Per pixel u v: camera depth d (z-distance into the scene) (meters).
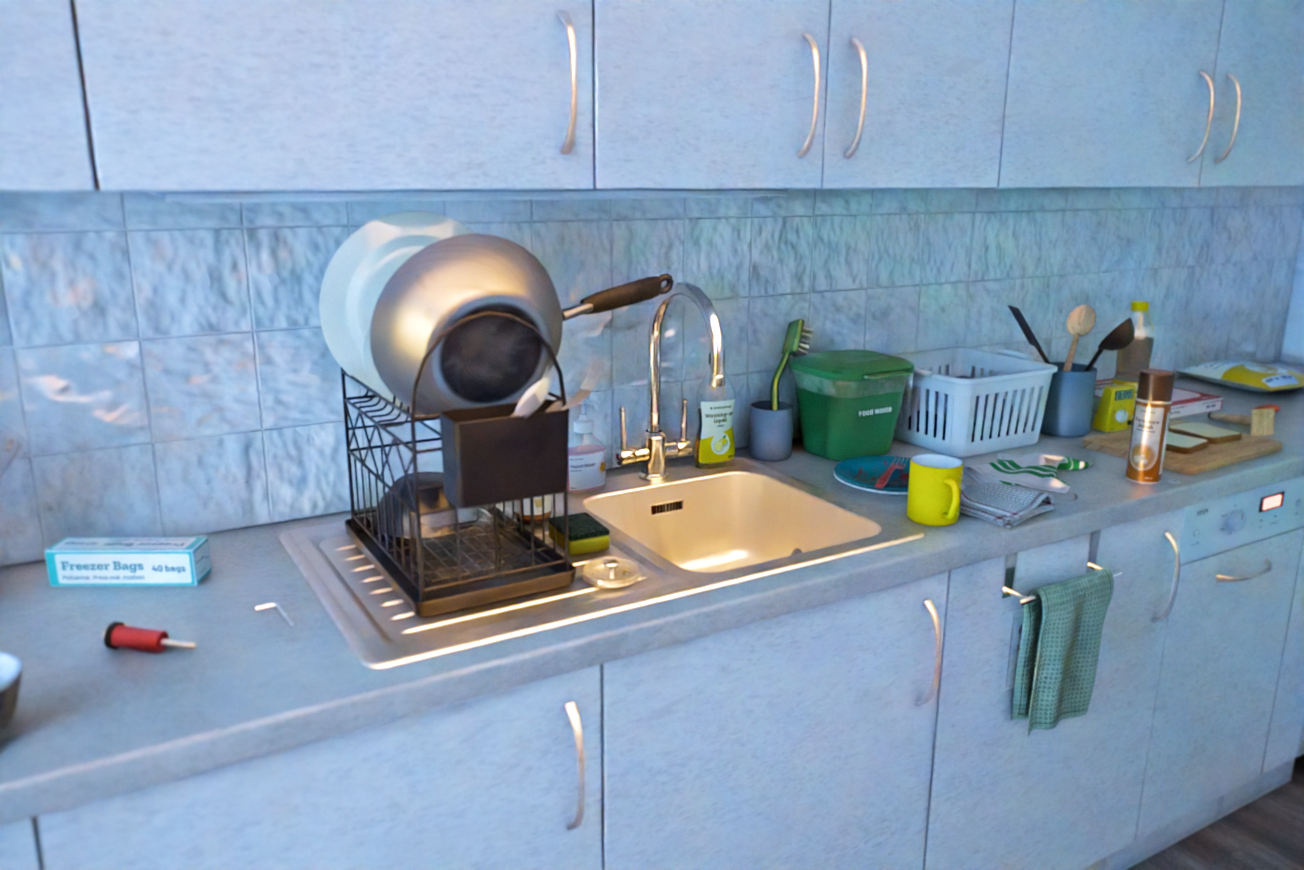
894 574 1.464
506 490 1.222
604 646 1.225
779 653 1.407
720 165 1.490
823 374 1.885
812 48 1.499
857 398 1.893
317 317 1.544
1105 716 1.878
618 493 1.742
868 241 2.078
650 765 1.331
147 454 1.464
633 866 1.355
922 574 1.495
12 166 1.048
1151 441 1.801
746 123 1.497
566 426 1.242
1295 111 2.220
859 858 1.598
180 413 1.474
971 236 2.228
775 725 1.435
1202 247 2.681
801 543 1.763
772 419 1.915
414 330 1.212
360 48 1.197
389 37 1.212
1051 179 1.864
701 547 1.850
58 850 0.970
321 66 1.180
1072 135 1.867
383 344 1.235
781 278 1.984
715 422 1.847
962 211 2.199
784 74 1.513
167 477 1.485
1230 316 2.823
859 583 1.430
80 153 1.076
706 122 1.462
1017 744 1.752
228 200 1.201
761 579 1.386
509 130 1.313
